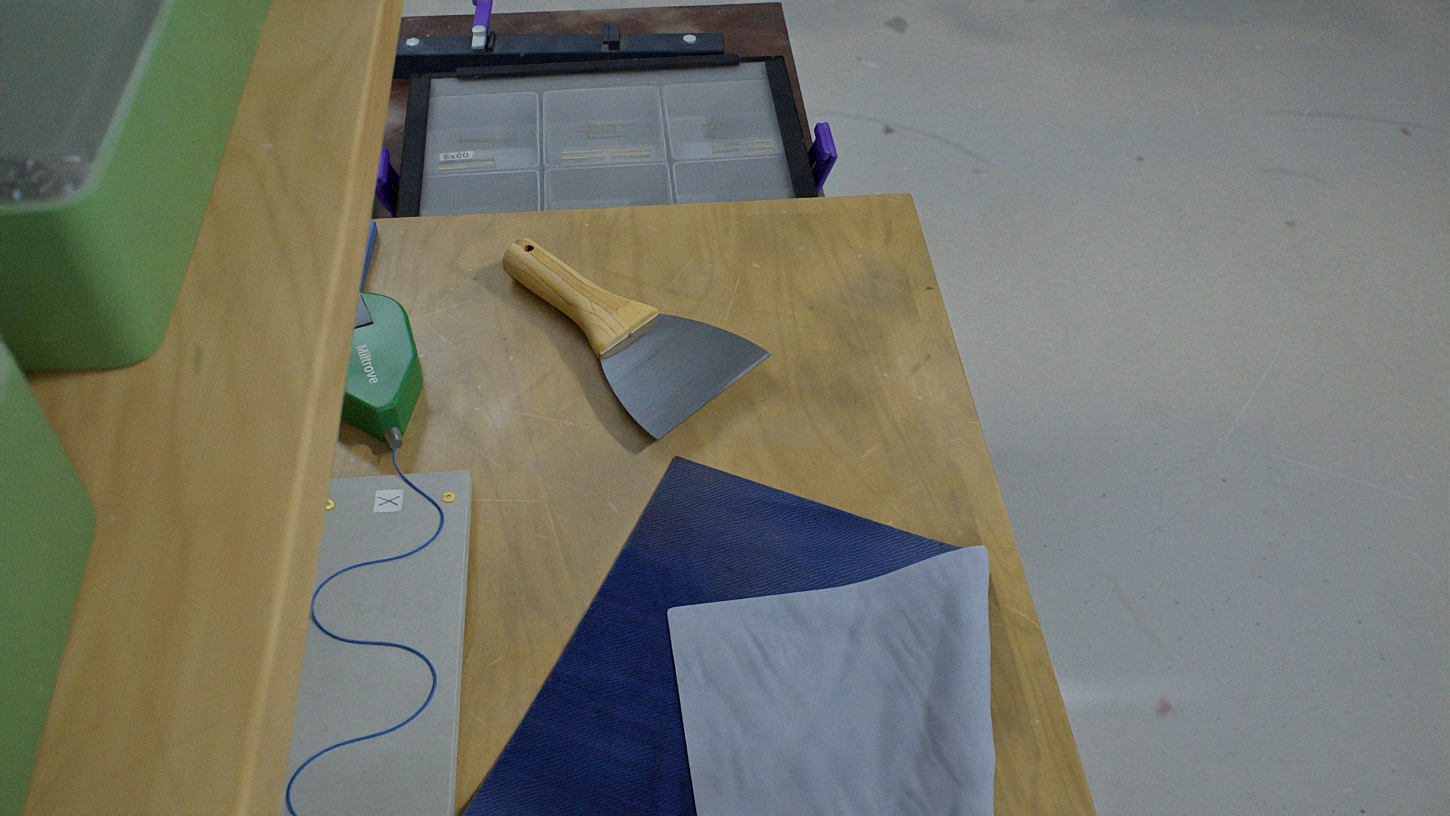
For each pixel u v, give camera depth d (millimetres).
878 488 764
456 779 637
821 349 843
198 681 232
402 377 782
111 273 268
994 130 2502
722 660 681
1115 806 1562
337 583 701
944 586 693
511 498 758
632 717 659
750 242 916
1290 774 1591
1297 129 2510
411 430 793
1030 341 2106
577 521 746
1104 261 2242
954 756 630
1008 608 707
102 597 244
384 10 391
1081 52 2691
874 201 948
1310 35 2740
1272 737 1625
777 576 719
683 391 797
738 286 884
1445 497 1889
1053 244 2272
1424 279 2214
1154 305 2166
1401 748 1616
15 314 270
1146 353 2089
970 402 812
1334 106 2563
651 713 661
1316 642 1720
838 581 717
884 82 2612
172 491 262
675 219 933
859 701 664
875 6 2810
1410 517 1864
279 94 357
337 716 646
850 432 794
